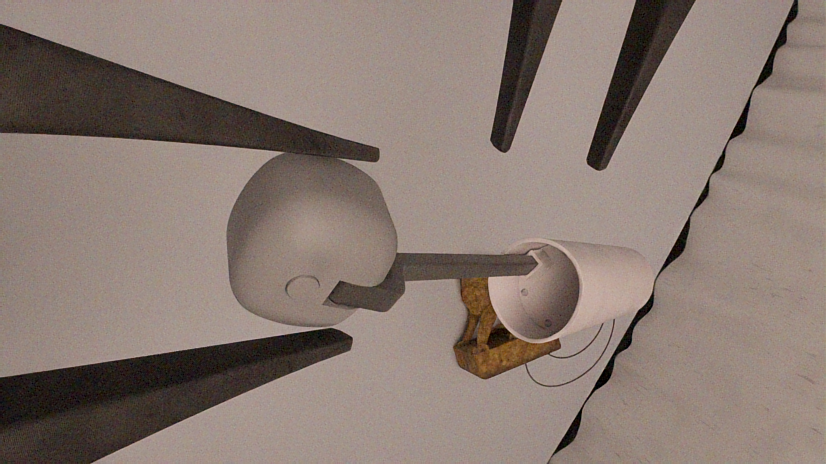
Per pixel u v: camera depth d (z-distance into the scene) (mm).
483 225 665
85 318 444
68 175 393
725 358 733
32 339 413
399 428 707
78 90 57
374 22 506
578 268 205
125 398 79
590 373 867
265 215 105
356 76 519
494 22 573
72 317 435
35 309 408
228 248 118
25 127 52
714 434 703
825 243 659
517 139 646
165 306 491
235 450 588
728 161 852
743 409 686
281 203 105
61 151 382
